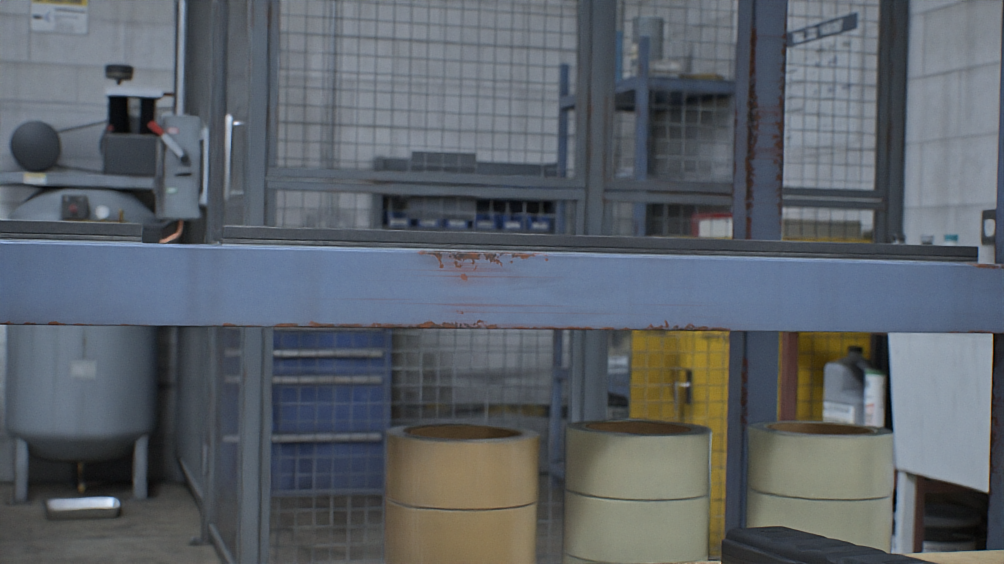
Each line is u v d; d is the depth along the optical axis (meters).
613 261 1.000
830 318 1.045
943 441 3.499
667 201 4.607
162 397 6.741
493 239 1.029
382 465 6.511
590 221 4.529
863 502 1.138
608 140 4.550
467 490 1.052
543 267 0.986
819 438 1.134
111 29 6.647
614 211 7.317
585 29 4.522
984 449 3.343
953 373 3.448
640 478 1.112
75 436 6.006
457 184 4.455
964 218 4.498
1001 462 1.110
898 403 3.682
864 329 1.052
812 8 5.437
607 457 1.118
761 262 1.030
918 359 3.587
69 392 5.994
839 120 5.229
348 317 0.951
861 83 5.093
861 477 1.137
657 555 1.114
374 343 6.490
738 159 1.552
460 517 1.053
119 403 6.078
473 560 1.054
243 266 0.933
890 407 4.823
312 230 0.994
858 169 5.102
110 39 6.647
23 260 0.897
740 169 1.547
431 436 1.138
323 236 0.996
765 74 1.530
